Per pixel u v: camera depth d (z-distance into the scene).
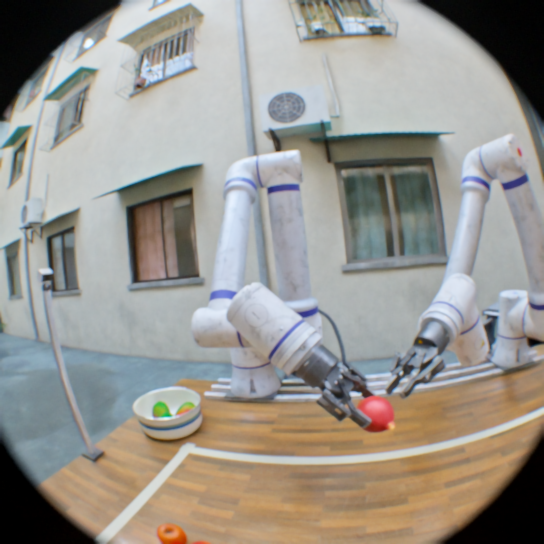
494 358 0.856
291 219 0.926
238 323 0.523
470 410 0.653
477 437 0.515
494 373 0.791
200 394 1.101
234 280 0.717
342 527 0.373
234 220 0.811
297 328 0.495
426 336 0.507
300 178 0.918
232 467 0.622
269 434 0.780
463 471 0.417
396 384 0.502
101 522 0.342
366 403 0.457
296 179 0.921
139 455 0.649
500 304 0.856
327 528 0.378
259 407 0.965
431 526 0.298
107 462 0.585
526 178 0.524
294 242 0.937
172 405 0.949
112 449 0.657
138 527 0.362
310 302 0.971
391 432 0.682
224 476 0.583
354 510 0.416
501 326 0.841
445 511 0.322
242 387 1.010
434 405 0.757
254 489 0.530
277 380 1.064
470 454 0.464
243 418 0.891
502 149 0.530
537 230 0.548
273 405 0.972
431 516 0.326
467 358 0.569
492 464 0.388
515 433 0.445
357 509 0.417
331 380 0.473
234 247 0.764
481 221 0.677
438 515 0.320
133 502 0.443
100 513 0.371
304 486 0.527
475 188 0.673
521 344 0.755
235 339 0.638
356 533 0.347
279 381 1.095
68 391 0.583
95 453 0.602
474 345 0.548
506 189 0.593
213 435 0.787
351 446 0.660
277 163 0.896
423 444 0.581
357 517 0.393
